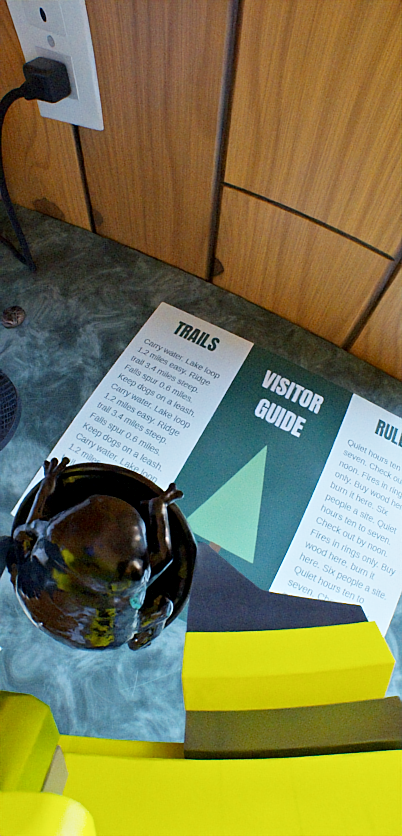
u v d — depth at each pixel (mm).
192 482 281
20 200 397
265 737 55
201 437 296
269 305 349
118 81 226
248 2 161
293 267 298
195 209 298
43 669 221
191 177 272
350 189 219
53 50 222
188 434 296
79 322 333
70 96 245
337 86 172
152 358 321
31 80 219
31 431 290
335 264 274
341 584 257
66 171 326
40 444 286
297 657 62
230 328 340
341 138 194
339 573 260
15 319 325
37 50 226
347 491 285
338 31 153
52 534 102
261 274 323
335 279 286
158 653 232
